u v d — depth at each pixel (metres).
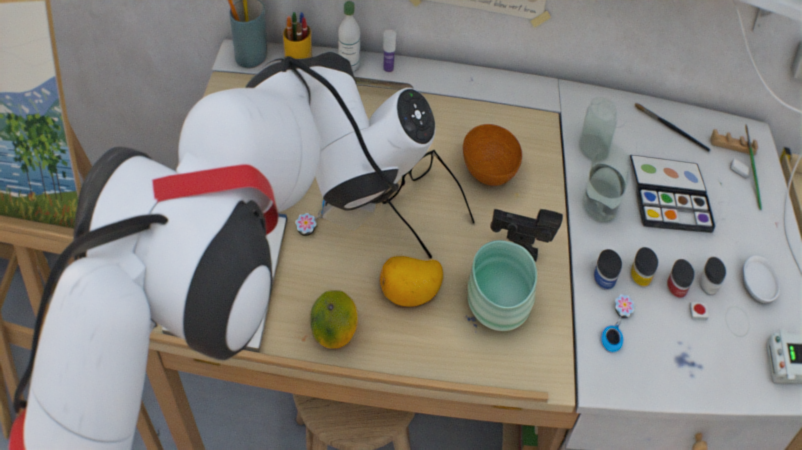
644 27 1.438
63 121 1.105
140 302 0.550
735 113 1.541
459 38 1.528
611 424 1.151
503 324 1.129
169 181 0.596
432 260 1.187
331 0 1.499
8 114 1.105
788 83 1.453
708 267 1.208
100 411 0.519
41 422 0.511
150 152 1.857
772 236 1.316
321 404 1.426
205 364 1.171
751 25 1.377
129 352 0.533
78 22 1.584
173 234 0.573
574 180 1.371
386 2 1.489
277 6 1.521
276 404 1.916
